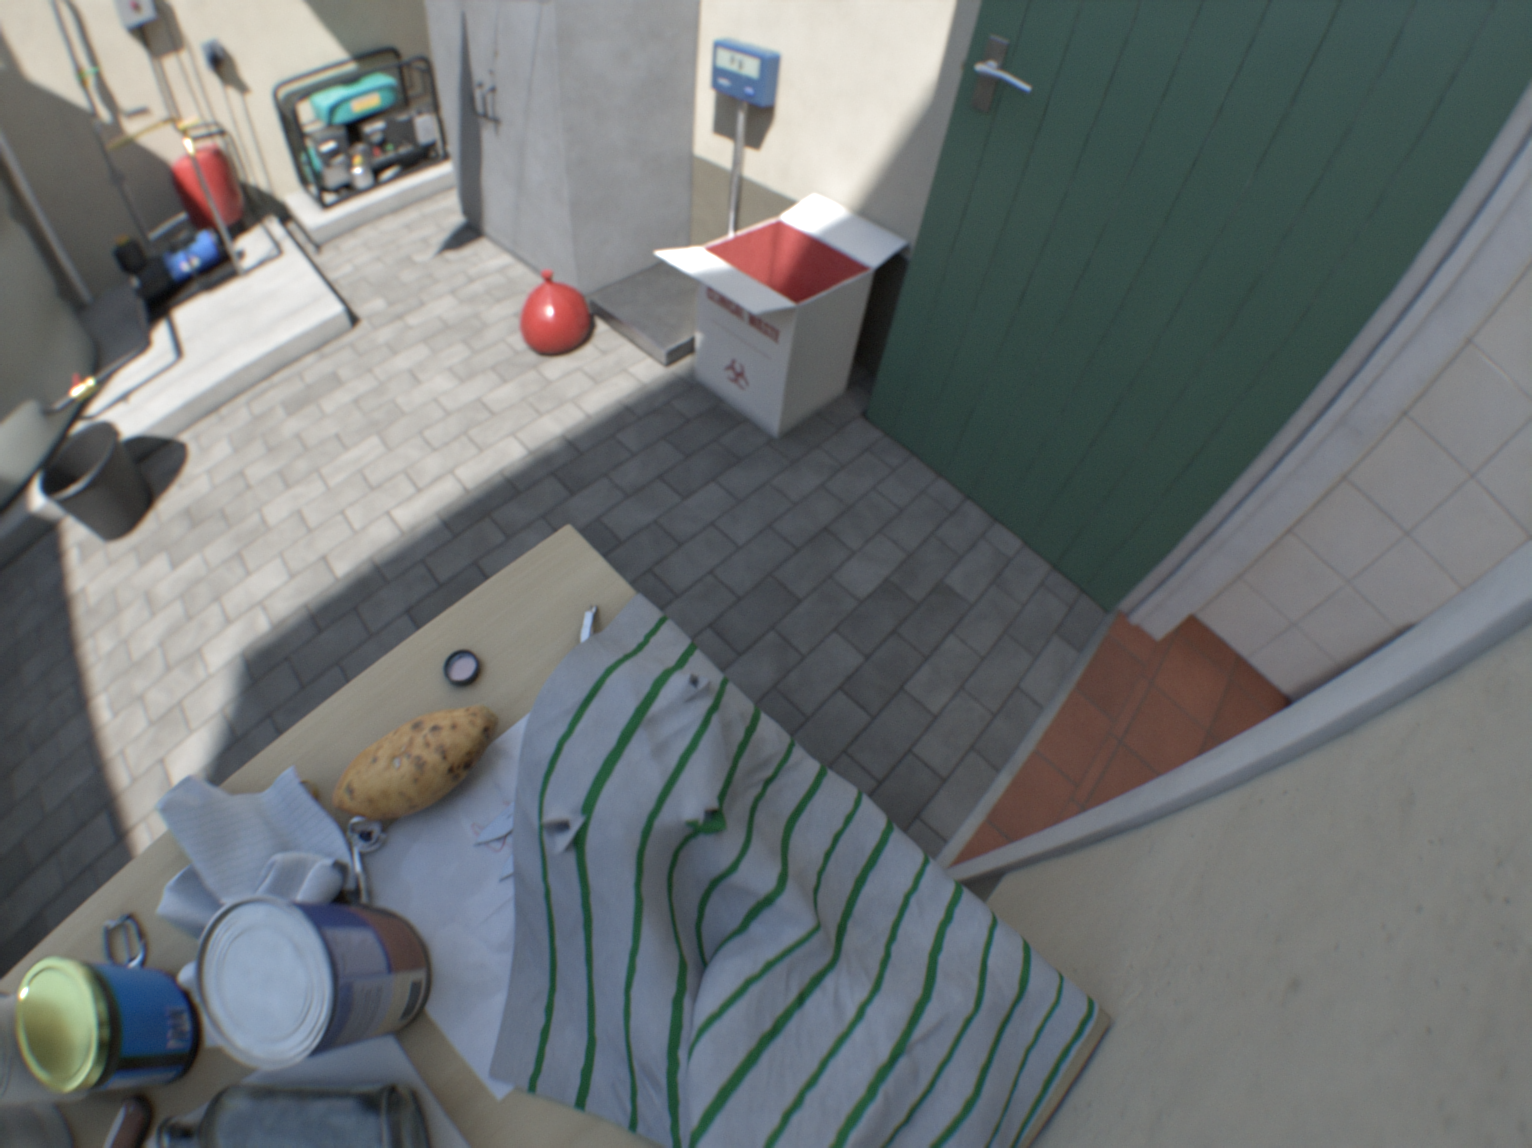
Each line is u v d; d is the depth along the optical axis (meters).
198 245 1.704
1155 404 1.151
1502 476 0.795
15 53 0.919
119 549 1.270
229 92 1.731
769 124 1.625
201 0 1.377
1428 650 0.255
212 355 1.592
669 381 1.833
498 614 0.424
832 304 1.496
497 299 1.996
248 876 0.275
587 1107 0.263
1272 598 1.364
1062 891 0.560
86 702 1.031
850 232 1.590
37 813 0.855
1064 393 1.303
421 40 2.227
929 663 1.413
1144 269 1.014
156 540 1.308
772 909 0.299
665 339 1.820
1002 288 1.267
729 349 1.656
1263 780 0.372
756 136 1.683
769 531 1.566
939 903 0.349
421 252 2.144
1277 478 1.051
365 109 1.997
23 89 1.026
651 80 1.568
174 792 0.284
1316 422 0.938
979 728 1.335
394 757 0.314
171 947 0.256
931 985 0.297
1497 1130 0.074
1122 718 1.382
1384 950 0.173
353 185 2.193
